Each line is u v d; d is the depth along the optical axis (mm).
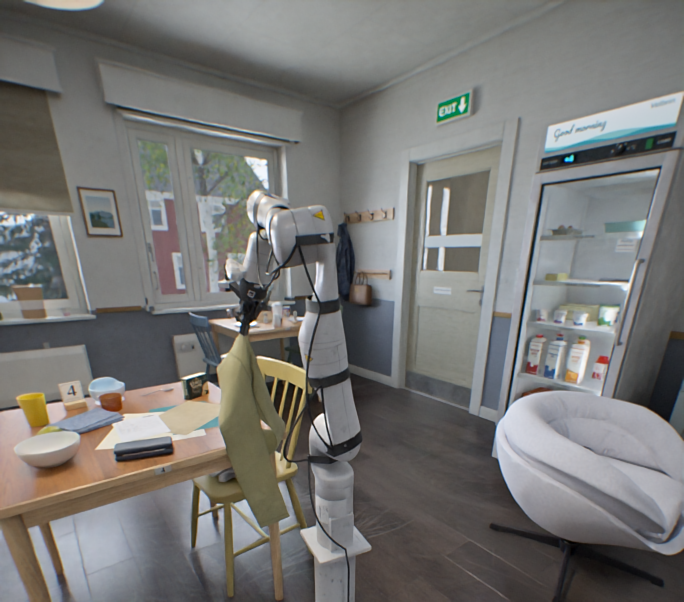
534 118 2652
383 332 4264
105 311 3331
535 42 2555
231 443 1195
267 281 1042
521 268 2244
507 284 3055
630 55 2212
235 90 3433
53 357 3139
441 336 3779
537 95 2609
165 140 3367
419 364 4080
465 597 1632
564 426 1841
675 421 1948
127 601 1603
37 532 2005
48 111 2763
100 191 3077
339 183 4280
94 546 1910
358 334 4598
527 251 2196
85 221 3067
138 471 1083
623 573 1757
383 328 4250
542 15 2495
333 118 4027
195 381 1628
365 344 4540
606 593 1651
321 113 3939
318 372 794
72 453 1107
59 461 1081
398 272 3886
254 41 2861
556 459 1396
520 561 1827
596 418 1845
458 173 3251
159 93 3039
